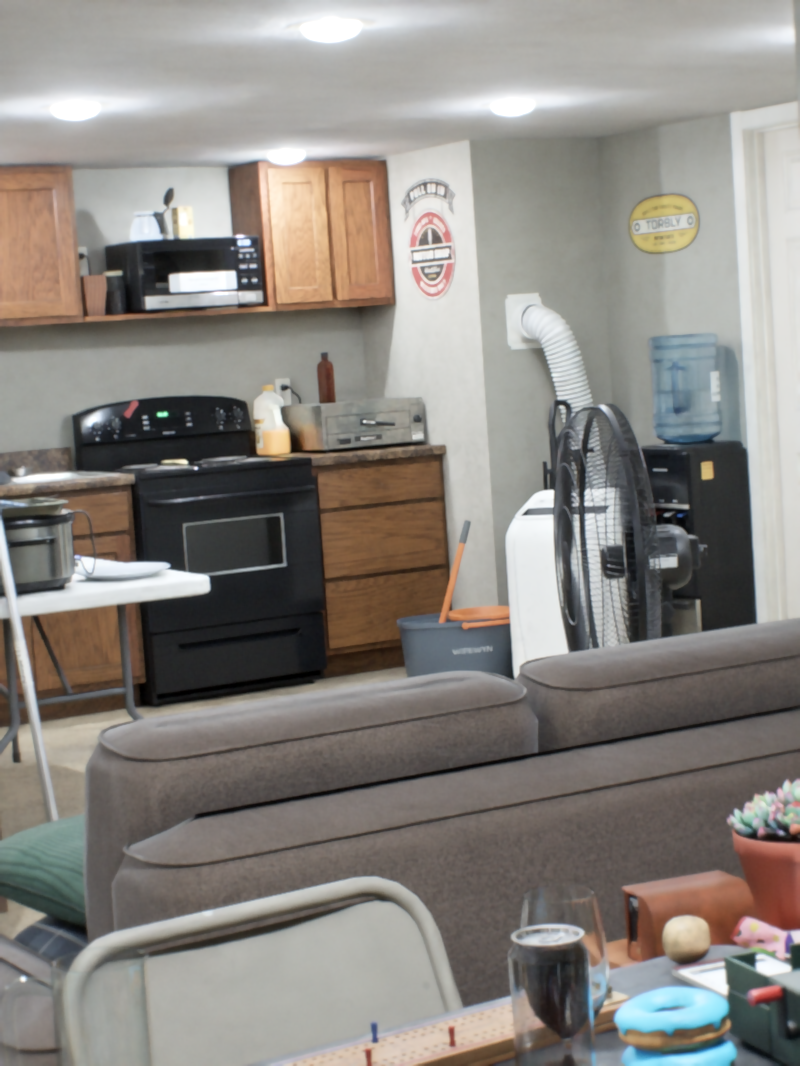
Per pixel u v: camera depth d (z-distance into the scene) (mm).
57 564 6159
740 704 3267
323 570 9104
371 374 9817
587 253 9267
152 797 2805
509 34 5831
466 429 9190
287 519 8921
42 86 6284
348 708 2981
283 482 8905
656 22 5785
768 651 3315
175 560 8681
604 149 9232
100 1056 2212
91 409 9096
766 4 5583
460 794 2924
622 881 2995
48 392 9120
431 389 9395
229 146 8549
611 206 9230
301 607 8969
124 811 2817
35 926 3390
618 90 7425
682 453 8437
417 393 9496
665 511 8711
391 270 9555
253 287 9124
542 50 6215
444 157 9125
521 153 9083
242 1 4975
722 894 2702
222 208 9480
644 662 3221
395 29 5593
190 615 8723
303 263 9327
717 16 5747
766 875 2783
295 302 9306
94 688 8618
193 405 9310
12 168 8684
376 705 3000
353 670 9274
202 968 2317
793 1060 1966
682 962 2314
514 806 2924
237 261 9083
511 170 9062
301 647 8990
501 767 2999
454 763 3024
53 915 3240
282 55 5953
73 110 6769
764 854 2772
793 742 3178
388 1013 2396
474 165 8973
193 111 7207
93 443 9073
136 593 6195
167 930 2289
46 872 3227
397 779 2934
